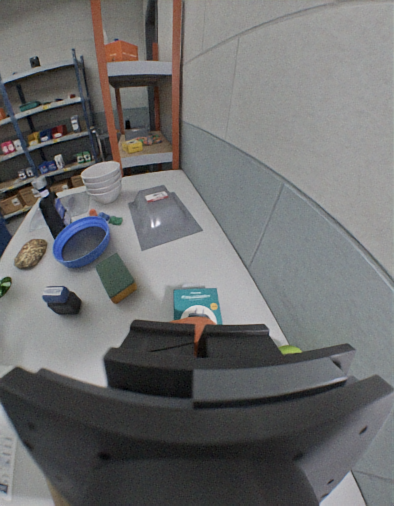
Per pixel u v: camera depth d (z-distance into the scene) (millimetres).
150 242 438
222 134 373
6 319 248
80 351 246
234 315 321
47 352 231
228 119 331
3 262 346
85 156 1856
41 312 278
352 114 110
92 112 1739
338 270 173
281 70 167
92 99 1638
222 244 454
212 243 453
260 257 341
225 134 360
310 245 212
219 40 259
